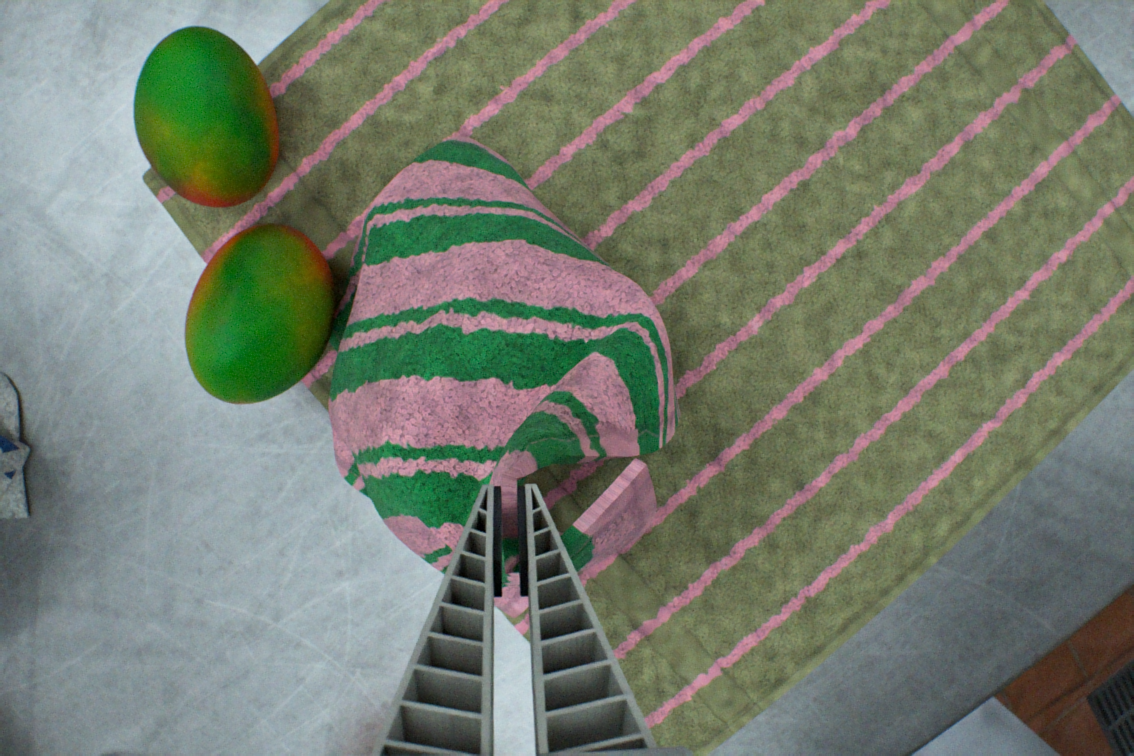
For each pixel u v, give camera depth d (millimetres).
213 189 343
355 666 411
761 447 400
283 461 404
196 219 392
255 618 409
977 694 414
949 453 401
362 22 387
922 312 397
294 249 339
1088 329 398
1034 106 391
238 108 318
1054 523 408
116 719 413
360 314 344
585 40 388
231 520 406
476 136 390
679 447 400
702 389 398
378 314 337
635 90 389
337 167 391
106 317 399
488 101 389
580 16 387
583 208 393
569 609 171
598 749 134
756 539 403
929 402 399
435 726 143
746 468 401
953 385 399
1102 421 405
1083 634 1346
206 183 339
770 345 397
